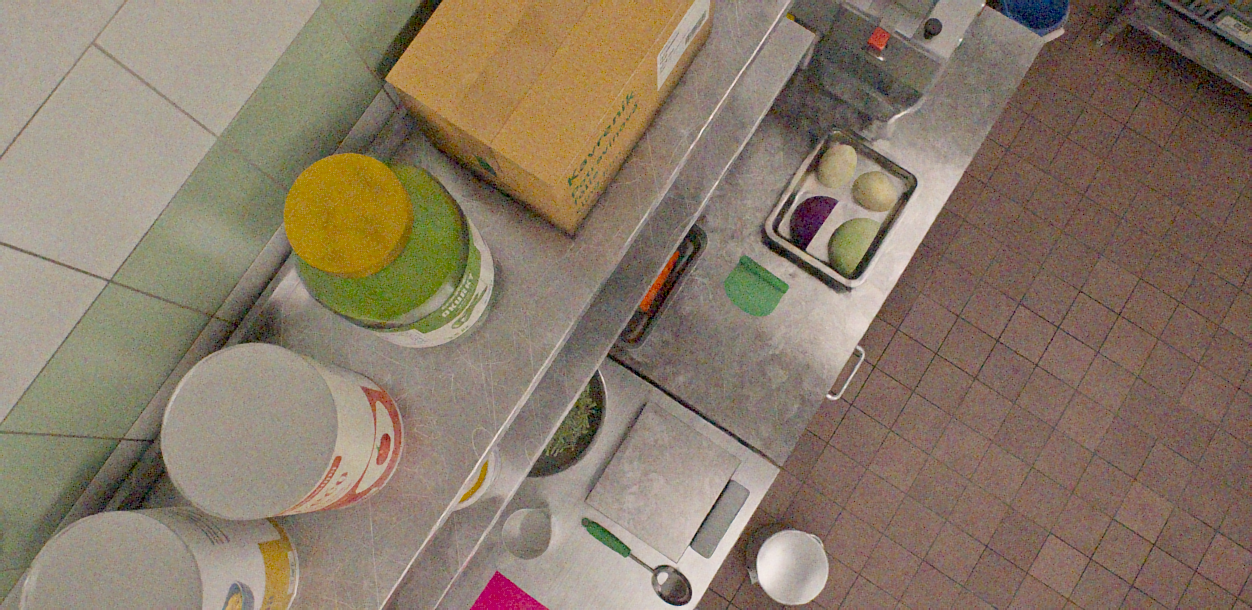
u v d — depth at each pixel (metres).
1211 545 2.547
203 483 0.662
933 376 2.626
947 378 2.625
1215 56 2.576
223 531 0.721
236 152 0.701
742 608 2.518
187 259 0.721
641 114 0.836
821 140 1.787
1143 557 2.541
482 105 0.728
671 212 1.233
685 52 0.858
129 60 0.552
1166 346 2.641
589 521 1.690
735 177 1.816
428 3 0.827
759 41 0.909
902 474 2.579
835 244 1.751
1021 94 2.770
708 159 1.245
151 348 0.747
